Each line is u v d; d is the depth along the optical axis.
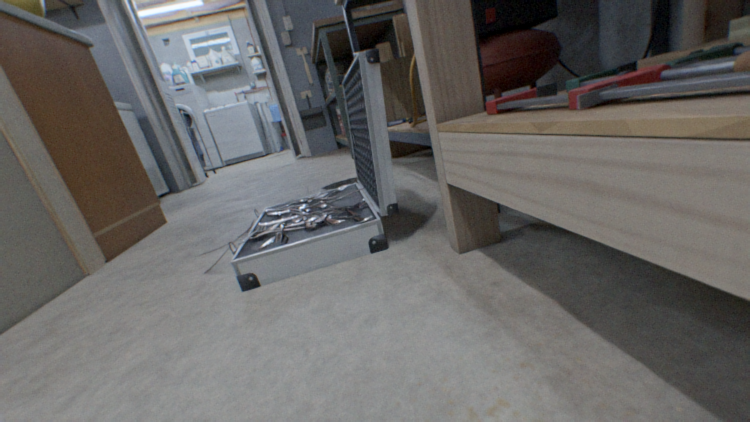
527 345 0.363
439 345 0.395
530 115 0.345
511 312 0.420
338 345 0.439
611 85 0.285
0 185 0.867
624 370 0.307
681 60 0.331
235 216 1.410
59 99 1.175
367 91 0.608
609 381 0.300
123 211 1.349
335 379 0.383
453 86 0.517
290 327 0.507
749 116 0.154
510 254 0.557
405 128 1.173
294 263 0.675
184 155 3.328
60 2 2.616
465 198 0.571
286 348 0.460
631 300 0.389
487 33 0.815
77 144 1.198
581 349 0.341
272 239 0.725
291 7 3.043
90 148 1.262
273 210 0.940
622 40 0.819
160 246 1.218
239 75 5.824
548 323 0.386
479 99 0.531
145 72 3.004
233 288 0.699
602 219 0.255
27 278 0.866
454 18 0.491
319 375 0.395
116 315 0.711
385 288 0.550
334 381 0.380
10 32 1.047
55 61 1.211
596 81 0.426
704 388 0.274
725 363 0.290
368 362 0.396
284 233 0.700
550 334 0.370
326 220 0.737
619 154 0.225
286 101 3.287
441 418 0.305
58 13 2.711
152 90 3.042
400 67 1.768
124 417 0.407
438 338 0.407
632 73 0.304
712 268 0.189
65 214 1.043
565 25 0.968
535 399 0.301
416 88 1.814
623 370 0.307
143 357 0.527
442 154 0.536
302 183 1.828
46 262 0.934
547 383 0.313
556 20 0.994
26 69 1.067
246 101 5.230
